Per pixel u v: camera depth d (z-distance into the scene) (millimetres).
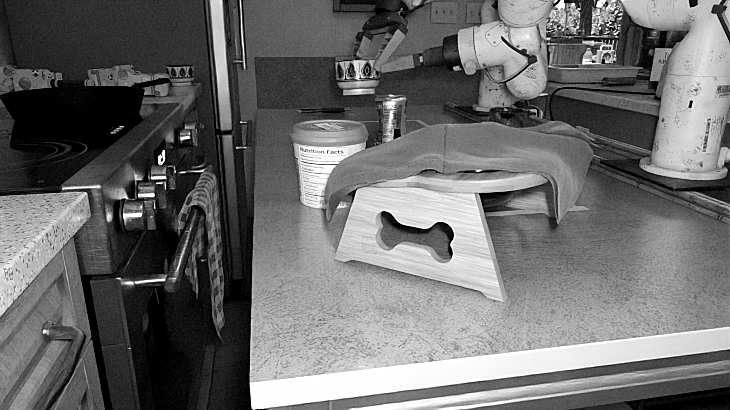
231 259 2160
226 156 2025
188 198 1091
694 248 619
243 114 3028
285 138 1262
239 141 2487
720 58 767
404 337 437
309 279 540
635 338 438
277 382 384
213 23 1873
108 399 712
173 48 1872
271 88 3013
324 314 473
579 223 700
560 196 501
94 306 662
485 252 490
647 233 665
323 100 3093
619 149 1105
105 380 704
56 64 1815
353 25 2997
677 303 493
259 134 1311
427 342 430
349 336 439
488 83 1500
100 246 625
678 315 472
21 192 586
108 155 742
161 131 995
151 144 897
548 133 629
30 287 492
